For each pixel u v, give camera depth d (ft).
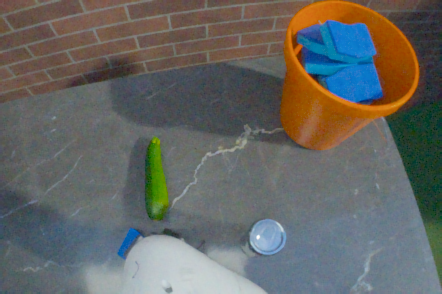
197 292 0.844
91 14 2.385
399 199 2.174
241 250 2.035
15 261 1.950
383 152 2.337
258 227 1.568
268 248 1.523
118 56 2.969
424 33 3.467
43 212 2.112
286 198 2.185
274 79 2.607
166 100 2.512
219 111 2.472
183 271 0.872
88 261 1.980
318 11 1.822
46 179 2.219
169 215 2.129
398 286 1.906
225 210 2.148
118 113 2.461
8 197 2.149
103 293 1.894
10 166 2.257
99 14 2.409
